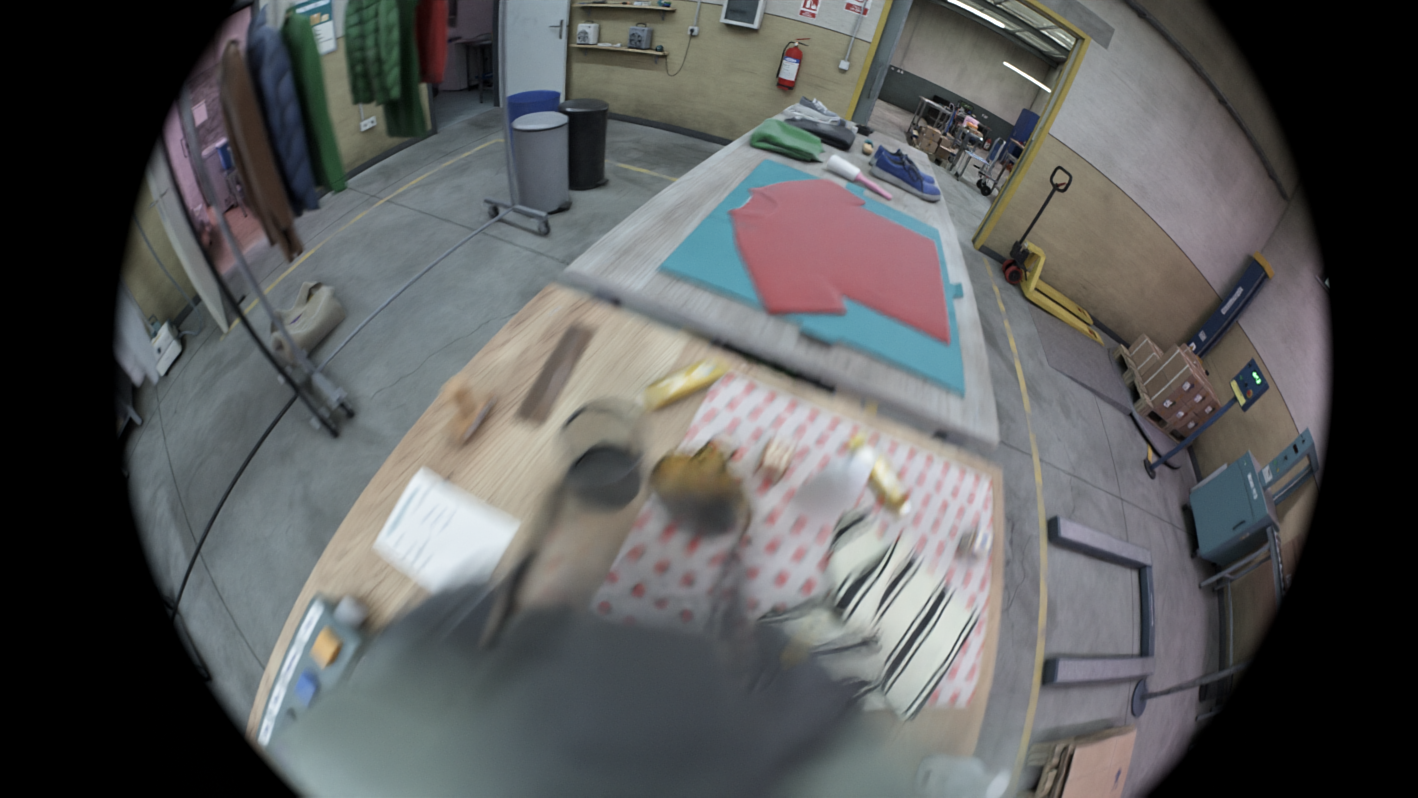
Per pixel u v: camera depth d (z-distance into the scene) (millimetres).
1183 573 1219
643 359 531
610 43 2951
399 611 52
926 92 9052
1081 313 2938
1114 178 2076
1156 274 2328
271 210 552
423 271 1528
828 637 86
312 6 862
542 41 2923
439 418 408
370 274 1617
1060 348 2456
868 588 343
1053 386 2132
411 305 1548
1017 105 7982
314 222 1824
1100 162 2069
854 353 620
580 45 2898
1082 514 1481
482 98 3742
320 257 1618
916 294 761
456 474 372
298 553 731
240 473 684
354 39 623
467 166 2529
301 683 123
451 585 74
